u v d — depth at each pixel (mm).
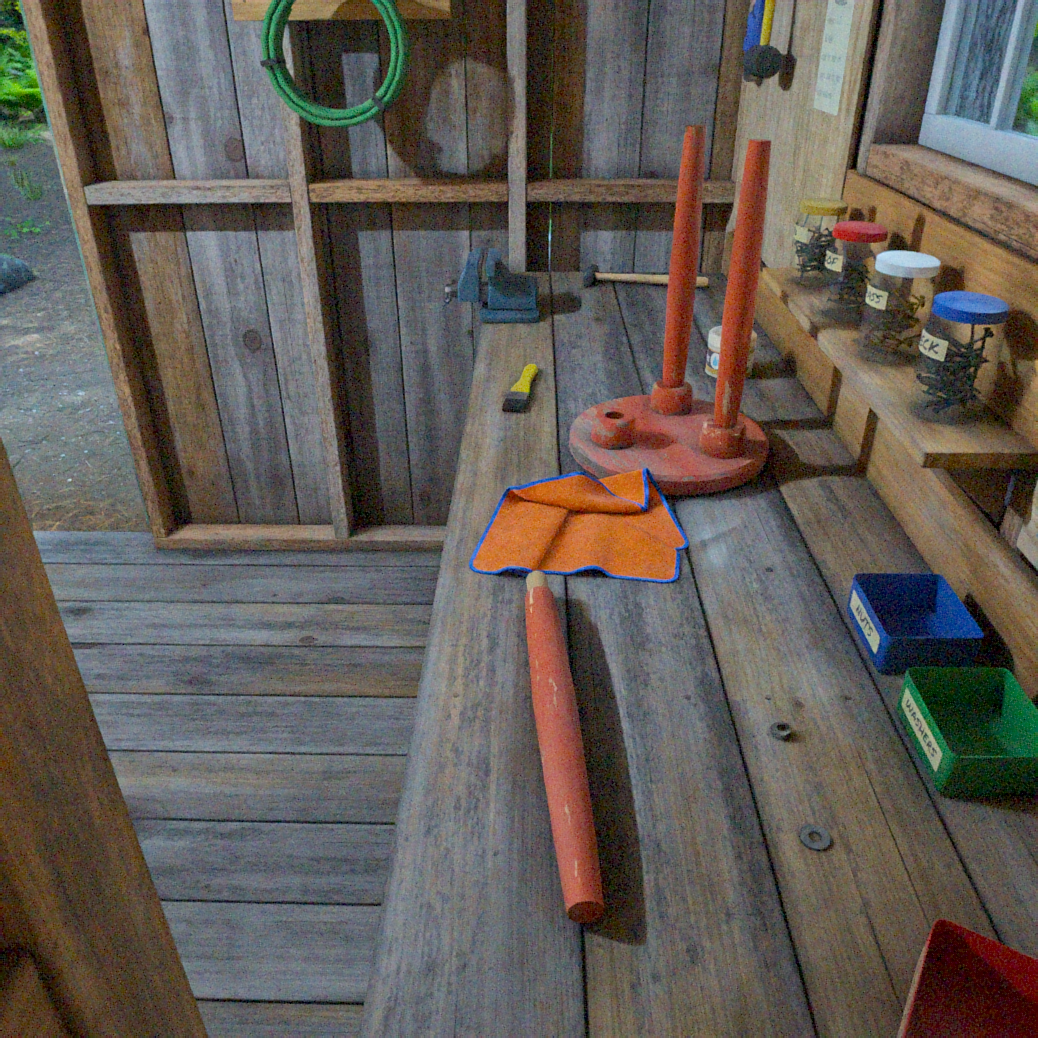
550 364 1655
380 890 1662
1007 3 3519
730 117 2143
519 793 750
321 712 2088
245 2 1935
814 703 846
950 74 1198
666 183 2153
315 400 2548
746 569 1050
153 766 1935
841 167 1376
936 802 740
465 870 682
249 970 1519
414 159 2205
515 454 1321
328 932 1585
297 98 1919
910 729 800
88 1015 290
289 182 2183
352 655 2272
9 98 10951
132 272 2362
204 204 2268
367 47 2076
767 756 786
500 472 1270
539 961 616
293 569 2621
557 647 863
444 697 856
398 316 2426
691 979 604
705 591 1010
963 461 836
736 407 1210
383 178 2225
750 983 601
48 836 267
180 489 2707
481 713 836
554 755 743
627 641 931
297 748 1985
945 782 736
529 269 2344
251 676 2200
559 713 781
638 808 736
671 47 2066
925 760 768
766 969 610
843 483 1240
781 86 1713
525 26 1971
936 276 1047
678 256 1252
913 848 698
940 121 1206
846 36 1347
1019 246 884
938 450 834
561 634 891
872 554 1078
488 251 1923
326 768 1932
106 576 2589
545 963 615
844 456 1315
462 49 2075
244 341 2459
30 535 258
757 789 753
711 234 2289
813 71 1513
